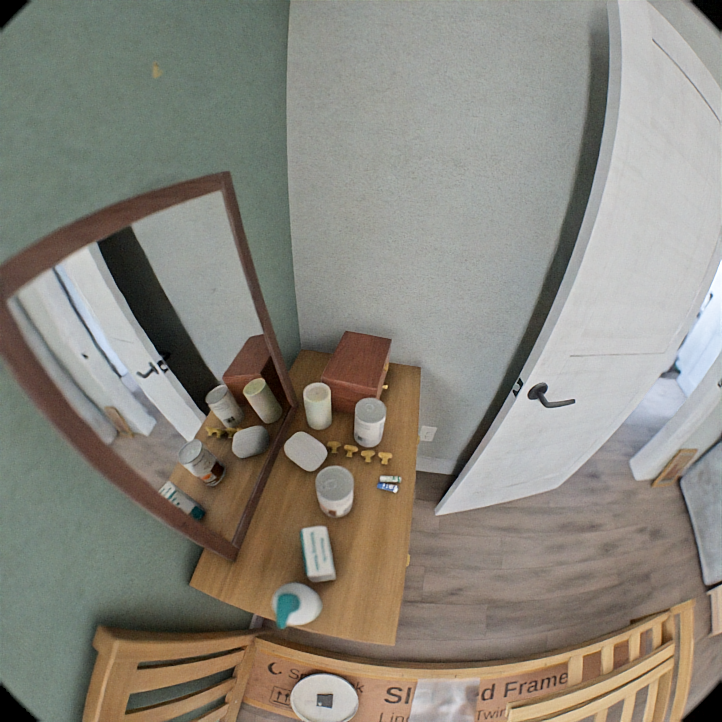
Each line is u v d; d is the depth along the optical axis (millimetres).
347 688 584
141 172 259
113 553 259
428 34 382
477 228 695
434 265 792
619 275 467
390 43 416
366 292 893
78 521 211
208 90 302
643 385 769
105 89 141
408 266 811
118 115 181
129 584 274
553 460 1065
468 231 706
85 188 186
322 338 1047
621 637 433
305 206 745
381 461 676
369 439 684
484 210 659
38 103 72
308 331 1038
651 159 281
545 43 311
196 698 266
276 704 501
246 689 533
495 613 878
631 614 637
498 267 751
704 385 853
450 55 411
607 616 693
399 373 925
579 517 1198
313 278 894
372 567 478
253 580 436
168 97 238
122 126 196
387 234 760
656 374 738
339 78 497
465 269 779
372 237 774
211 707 361
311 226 782
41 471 170
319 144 624
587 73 323
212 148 377
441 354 992
